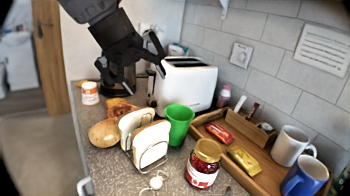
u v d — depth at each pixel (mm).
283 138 433
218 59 758
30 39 1982
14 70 1998
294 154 419
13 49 1889
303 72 481
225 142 495
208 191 363
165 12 855
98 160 390
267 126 520
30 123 1611
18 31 1982
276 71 553
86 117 525
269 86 581
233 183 390
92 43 722
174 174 392
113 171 371
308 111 483
